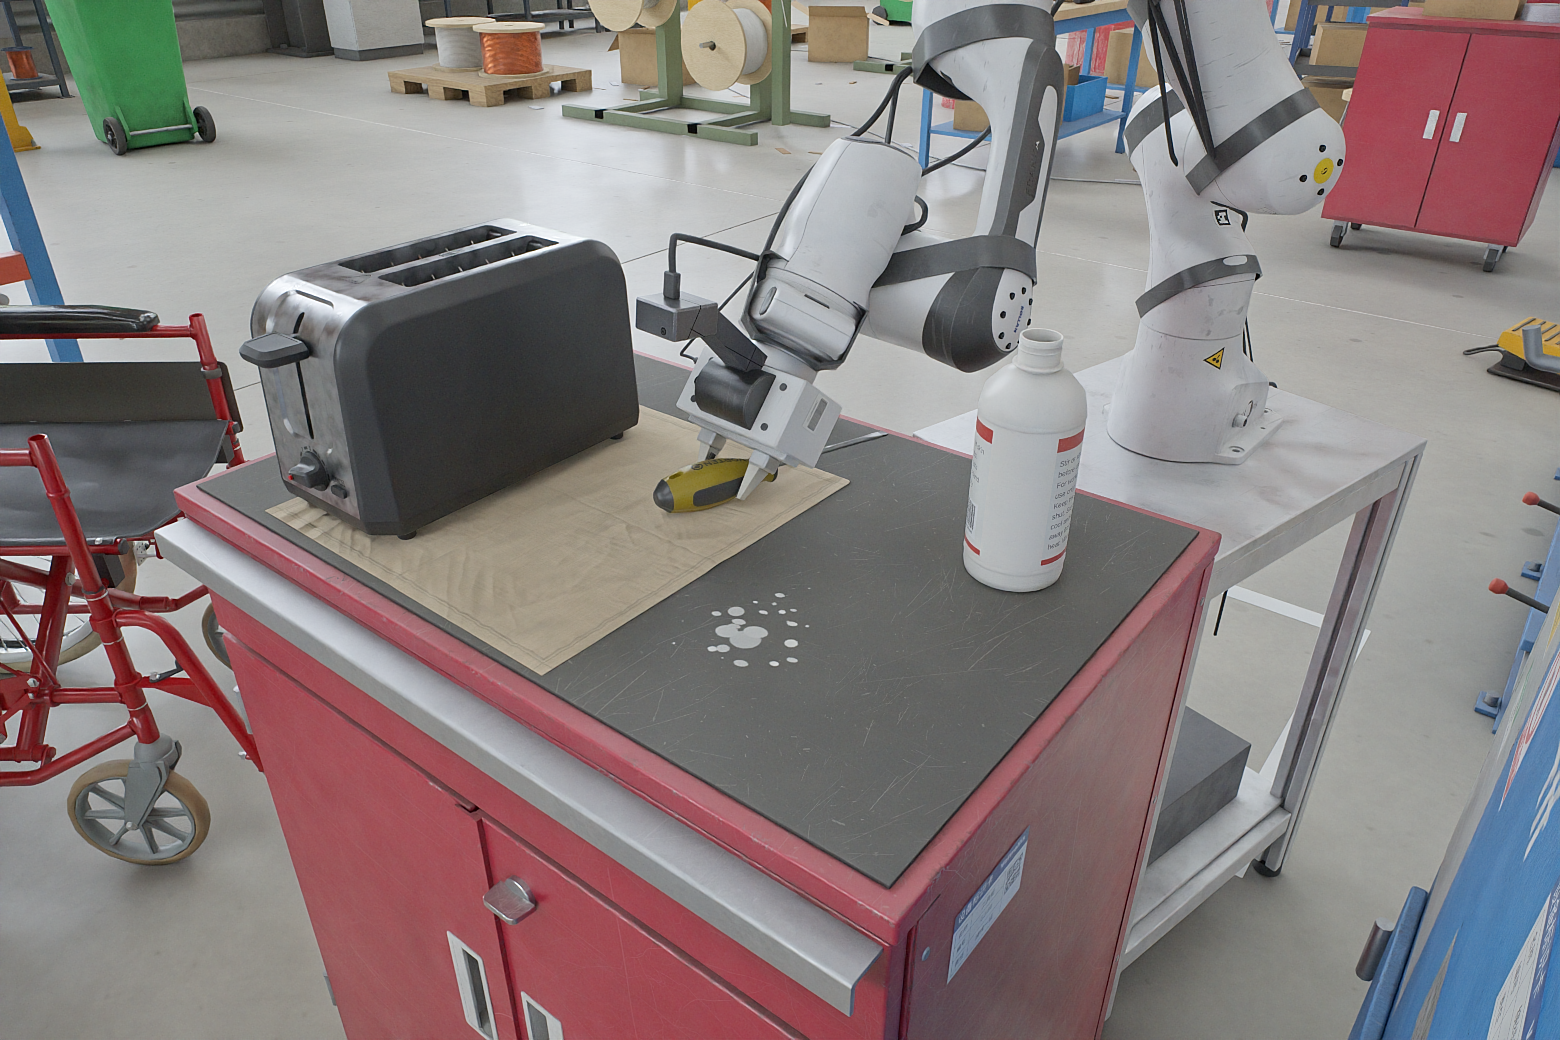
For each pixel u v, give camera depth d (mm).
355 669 737
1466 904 490
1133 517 849
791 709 649
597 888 704
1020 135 836
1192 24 1004
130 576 1952
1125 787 848
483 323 799
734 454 941
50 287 2506
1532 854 340
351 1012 1193
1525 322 3333
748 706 652
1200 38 1010
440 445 798
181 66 6225
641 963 707
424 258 831
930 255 858
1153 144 1153
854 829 566
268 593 806
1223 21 998
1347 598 1398
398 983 1046
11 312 1661
